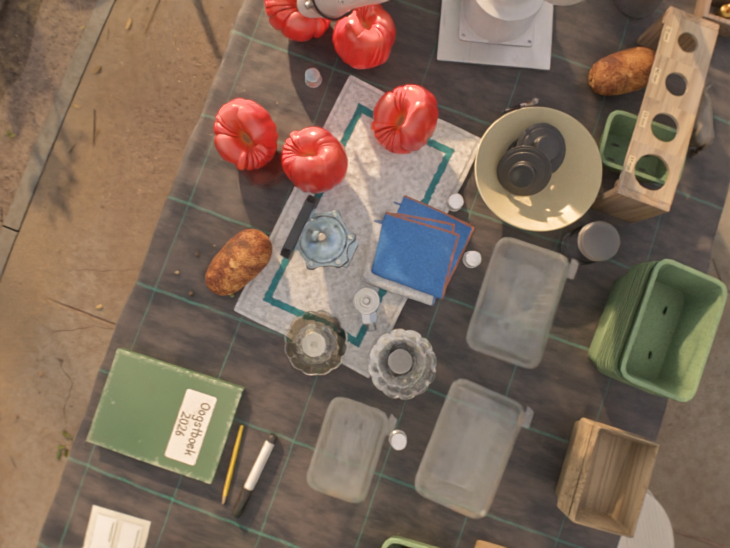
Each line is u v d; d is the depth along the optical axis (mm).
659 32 856
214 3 1729
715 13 896
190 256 881
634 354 795
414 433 859
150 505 851
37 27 1724
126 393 849
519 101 900
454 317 872
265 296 872
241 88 903
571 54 906
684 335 774
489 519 848
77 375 1639
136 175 1685
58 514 848
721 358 1638
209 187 890
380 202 883
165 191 1681
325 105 900
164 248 881
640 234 883
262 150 838
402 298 871
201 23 1722
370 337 866
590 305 873
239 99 832
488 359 867
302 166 801
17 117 1700
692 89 793
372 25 844
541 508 849
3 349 1645
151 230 1671
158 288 877
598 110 898
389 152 890
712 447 1617
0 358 1643
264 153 840
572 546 844
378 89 898
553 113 835
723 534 1597
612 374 754
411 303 874
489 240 882
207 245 882
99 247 1669
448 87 902
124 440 843
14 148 1693
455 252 875
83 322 1651
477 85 902
